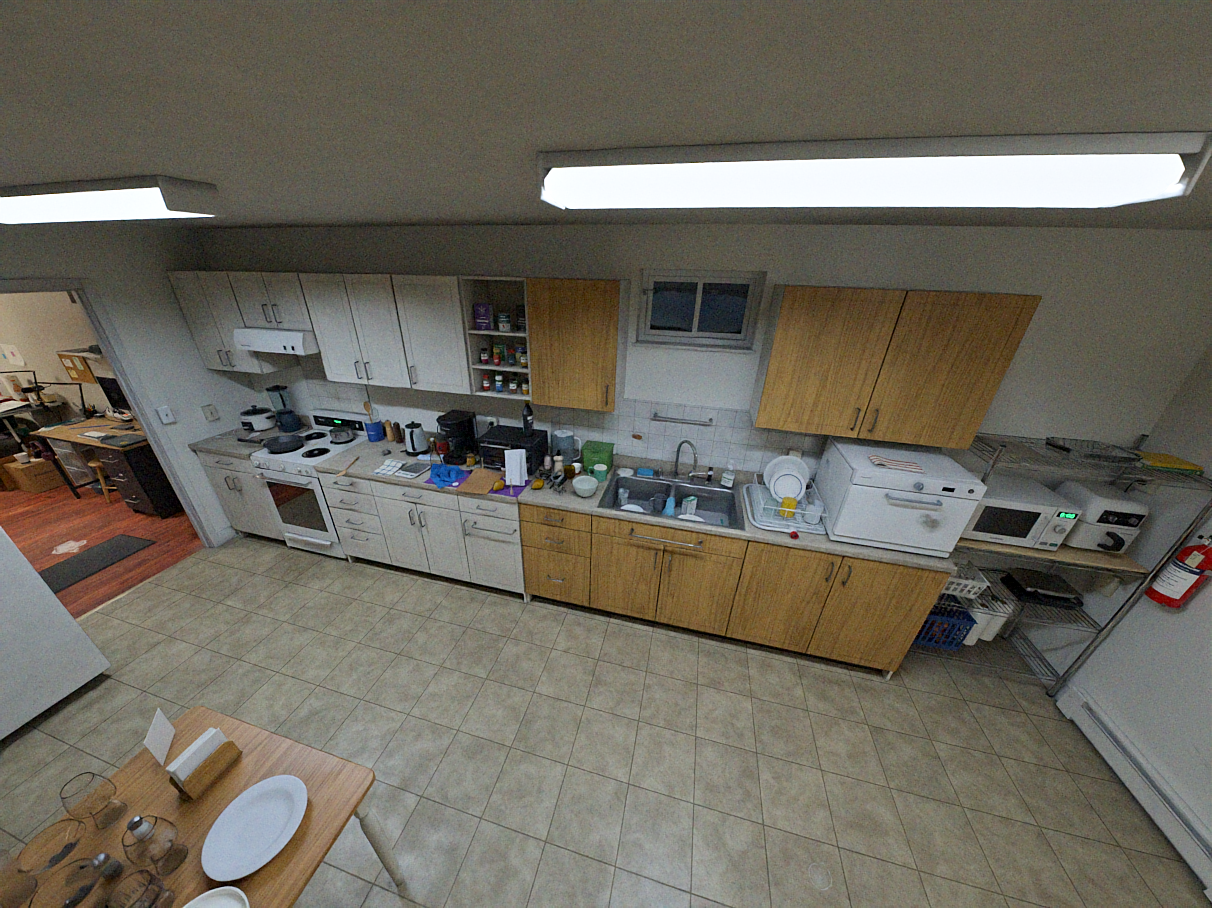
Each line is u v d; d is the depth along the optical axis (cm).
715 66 50.3
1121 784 185.8
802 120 66.8
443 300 229.9
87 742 192.8
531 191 133.7
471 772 187.1
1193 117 58.2
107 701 211.6
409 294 233.7
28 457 395.3
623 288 212.1
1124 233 169.6
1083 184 69.0
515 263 242.4
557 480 250.7
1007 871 157.7
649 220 199.7
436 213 191.4
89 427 373.0
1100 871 157.4
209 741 118.0
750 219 186.1
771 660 245.9
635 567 243.4
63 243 229.1
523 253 238.7
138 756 124.2
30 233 216.8
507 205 163.7
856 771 190.6
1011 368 201.4
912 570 198.3
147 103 64.2
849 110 62.1
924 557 197.8
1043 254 179.6
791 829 169.8
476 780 184.2
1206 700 162.2
